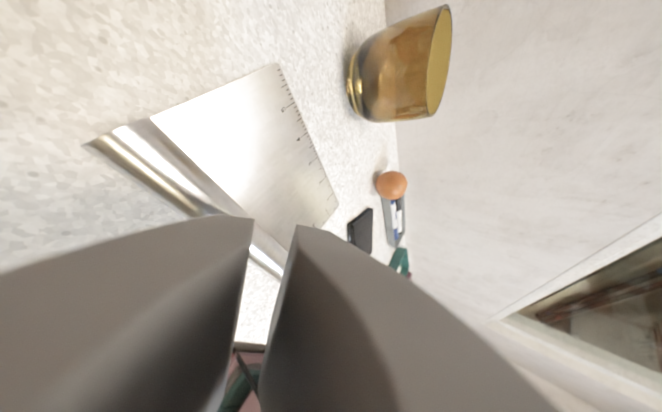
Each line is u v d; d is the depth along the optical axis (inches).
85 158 2.88
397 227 15.44
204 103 3.82
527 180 10.13
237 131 4.46
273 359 2.17
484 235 15.07
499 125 8.94
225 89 4.05
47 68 2.46
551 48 6.45
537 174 9.64
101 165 3.02
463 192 13.02
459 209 14.43
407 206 17.78
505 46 6.99
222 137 4.24
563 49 6.34
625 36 5.57
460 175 12.14
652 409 21.40
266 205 5.63
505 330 29.66
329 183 7.83
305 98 5.85
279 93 5.06
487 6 6.52
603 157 7.80
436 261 23.00
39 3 2.32
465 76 8.27
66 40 2.52
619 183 8.15
